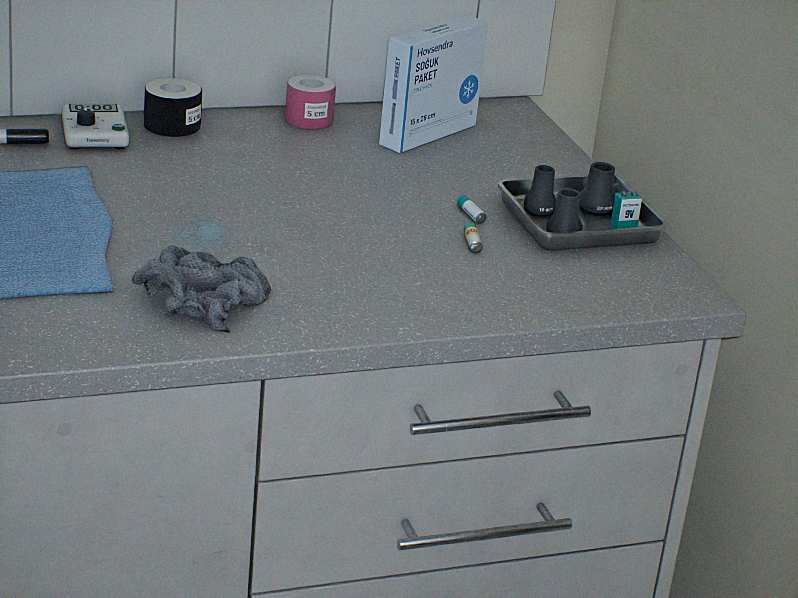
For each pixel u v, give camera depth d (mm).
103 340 1683
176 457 1761
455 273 1877
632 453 1956
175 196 1983
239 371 1688
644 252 1966
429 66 2129
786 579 2039
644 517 2009
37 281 1765
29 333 1682
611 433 1932
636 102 2308
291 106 2188
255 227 1932
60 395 1637
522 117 2294
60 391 1634
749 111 2039
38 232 1863
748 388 2089
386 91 2133
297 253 1885
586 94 2398
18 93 2129
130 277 1801
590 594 2040
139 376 1654
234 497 1808
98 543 1780
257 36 2195
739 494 2128
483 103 2325
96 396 1697
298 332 1732
